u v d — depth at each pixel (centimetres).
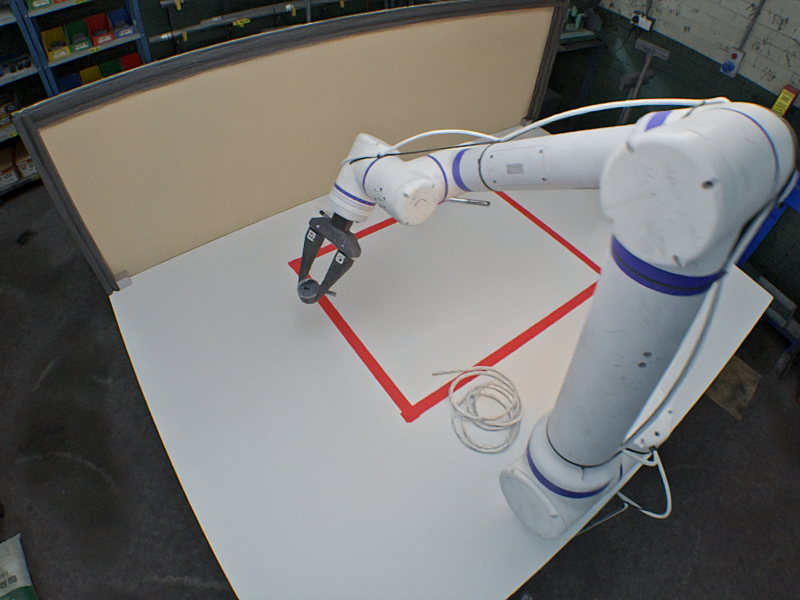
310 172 148.4
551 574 156.7
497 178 75.5
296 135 135.0
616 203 38.5
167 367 111.7
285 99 124.0
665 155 32.4
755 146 33.7
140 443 179.1
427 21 133.3
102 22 264.2
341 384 112.4
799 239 227.2
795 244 230.5
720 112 36.7
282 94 122.3
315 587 82.4
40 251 246.4
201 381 110.1
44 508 155.1
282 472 97.3
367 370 115.5
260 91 117.5
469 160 80.6
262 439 101.8
